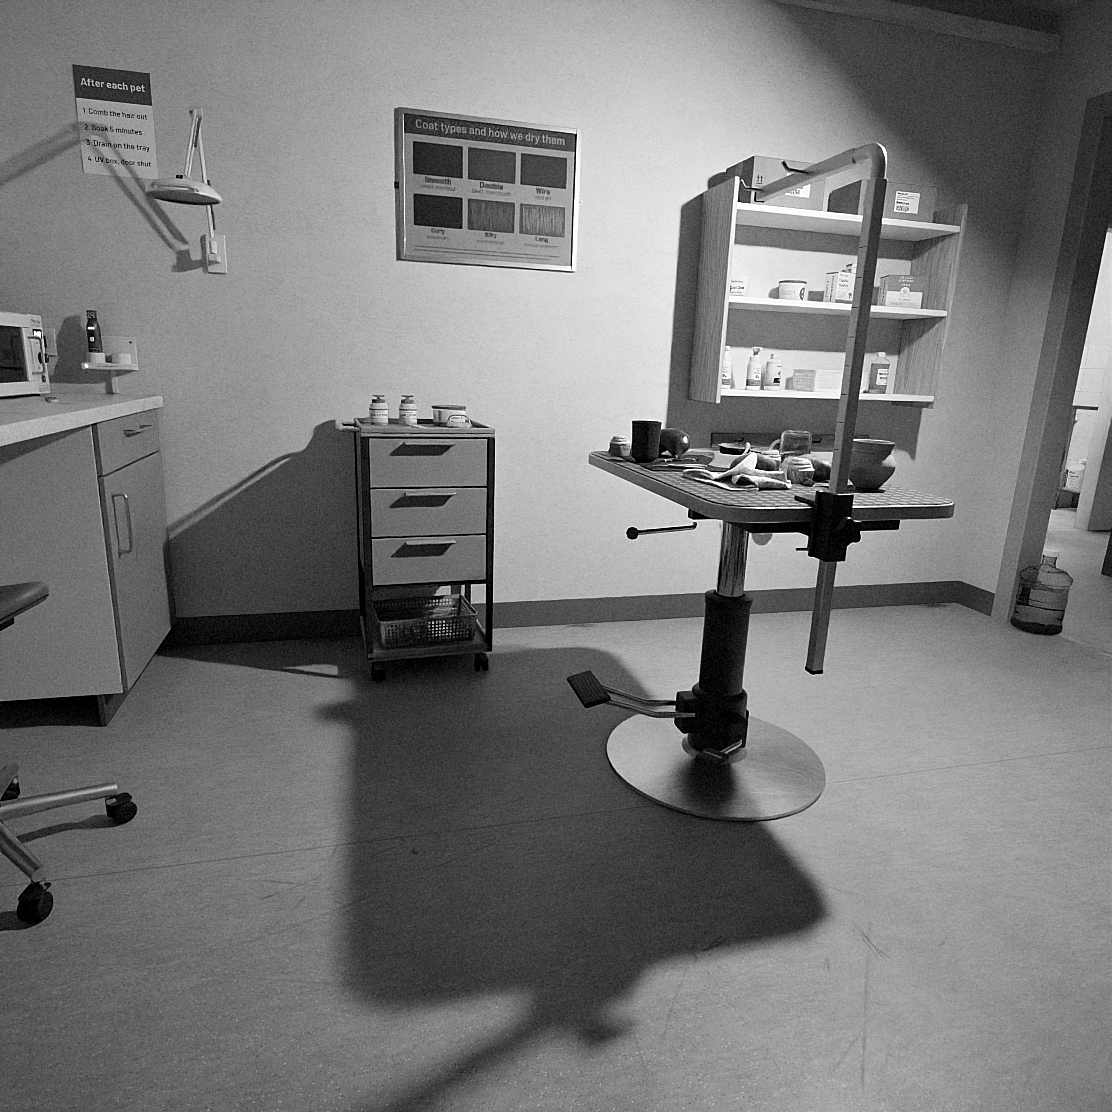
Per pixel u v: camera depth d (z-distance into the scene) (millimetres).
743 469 1596
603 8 2532
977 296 3195
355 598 2820
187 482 2566
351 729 2134
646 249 2776
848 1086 1111
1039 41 2921
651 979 1296
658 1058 1146
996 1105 1088
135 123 2271
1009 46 2948
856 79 2821
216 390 2517
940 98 2927
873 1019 1229
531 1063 1130
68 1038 1140
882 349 3139
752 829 1735
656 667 2662
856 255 3001
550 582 3011
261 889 1479
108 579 2000
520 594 2990
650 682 2532
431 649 2484
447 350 2681
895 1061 1154
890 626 3196
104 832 1634
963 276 3153
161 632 2446
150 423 2391
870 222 1255
